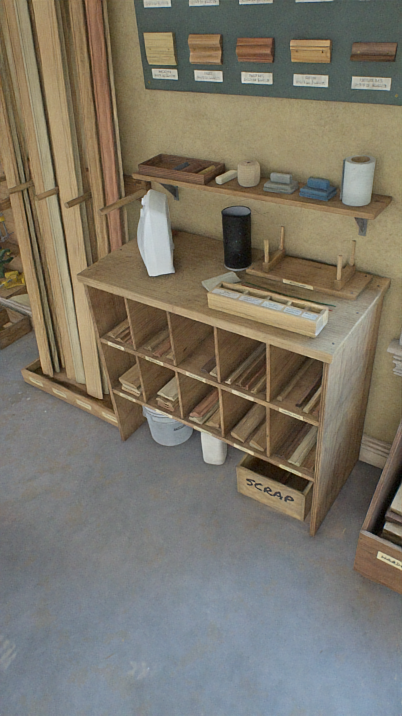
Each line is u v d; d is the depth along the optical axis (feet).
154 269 6.143
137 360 6.826
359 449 7.399
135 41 6.060
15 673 5.686
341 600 6.018
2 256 9.315
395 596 6.004
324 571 6.308
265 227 6.430
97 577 6.485
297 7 4.848
